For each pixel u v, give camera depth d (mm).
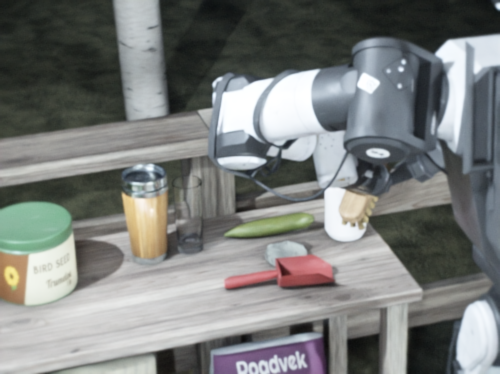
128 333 2417
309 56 5670
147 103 4952
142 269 2607
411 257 4227
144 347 2399
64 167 2665
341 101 1898
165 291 2536
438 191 3000
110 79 5520
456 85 1886
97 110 5260
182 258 2639
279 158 2035
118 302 2508
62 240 2486
